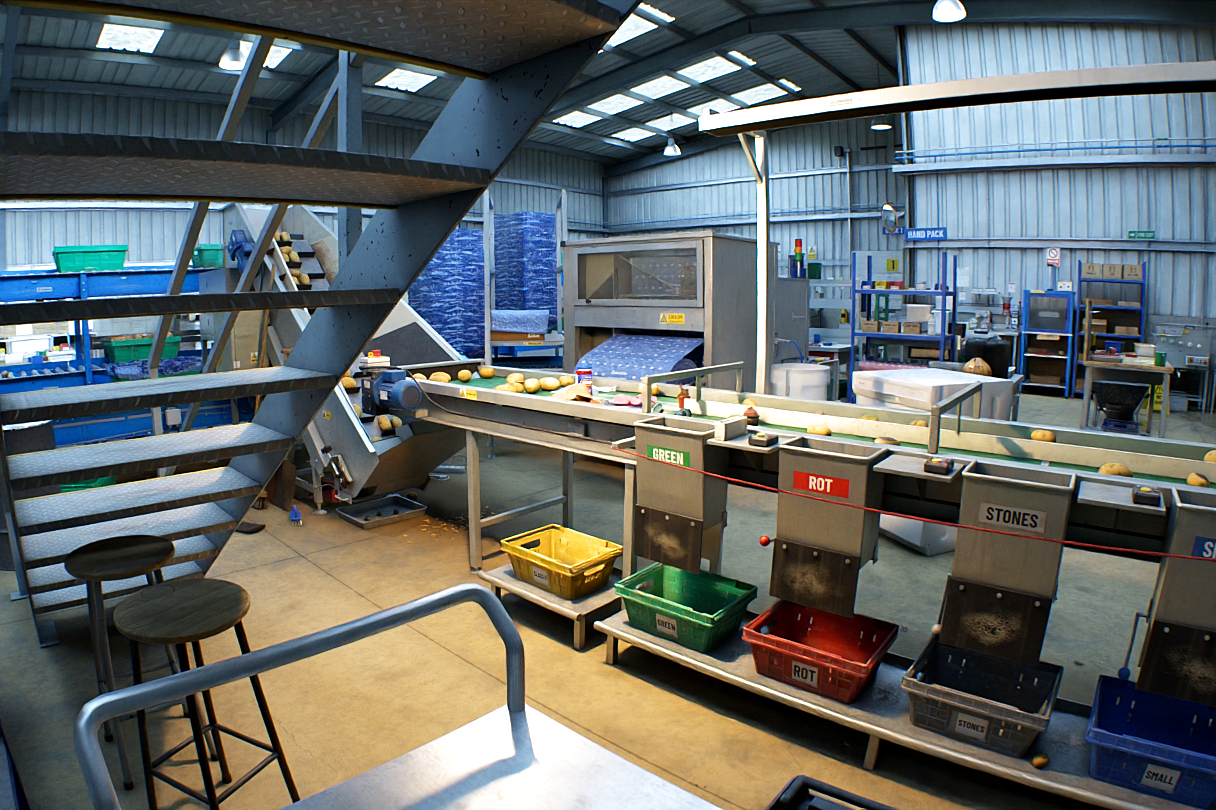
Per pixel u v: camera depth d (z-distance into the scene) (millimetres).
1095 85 1366
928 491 1654
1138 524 1244
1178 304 6845
